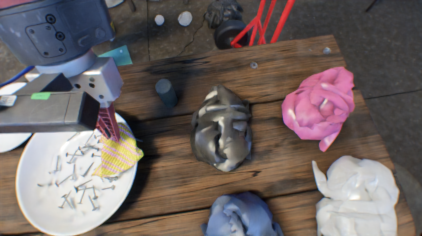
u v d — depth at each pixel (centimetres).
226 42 131.9
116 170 31.5
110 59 22.6
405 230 31.3
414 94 124.8
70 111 14.8
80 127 15.5
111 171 31.2
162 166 36.7
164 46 145.4
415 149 112.5
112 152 31.6
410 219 31.9
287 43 45.5
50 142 36.4
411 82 127.9
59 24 16.2
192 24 151.9
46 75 18.6
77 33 17.9
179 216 33.6
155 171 36.4
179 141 38.2
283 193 34.3
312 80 36.3
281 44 45.5
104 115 27.1
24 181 32.5
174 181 35.6
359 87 127.9
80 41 18.1
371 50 137.8
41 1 14.6
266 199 34.2
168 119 39.9
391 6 152.0
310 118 32.0
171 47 144.8
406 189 105.0
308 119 32.1
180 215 33.6
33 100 15.2
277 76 42.5
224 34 122.8
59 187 34.9
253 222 26.9
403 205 32.7
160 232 32.8
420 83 127.4
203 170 36.1
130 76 43.9
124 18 157.1
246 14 153.6
